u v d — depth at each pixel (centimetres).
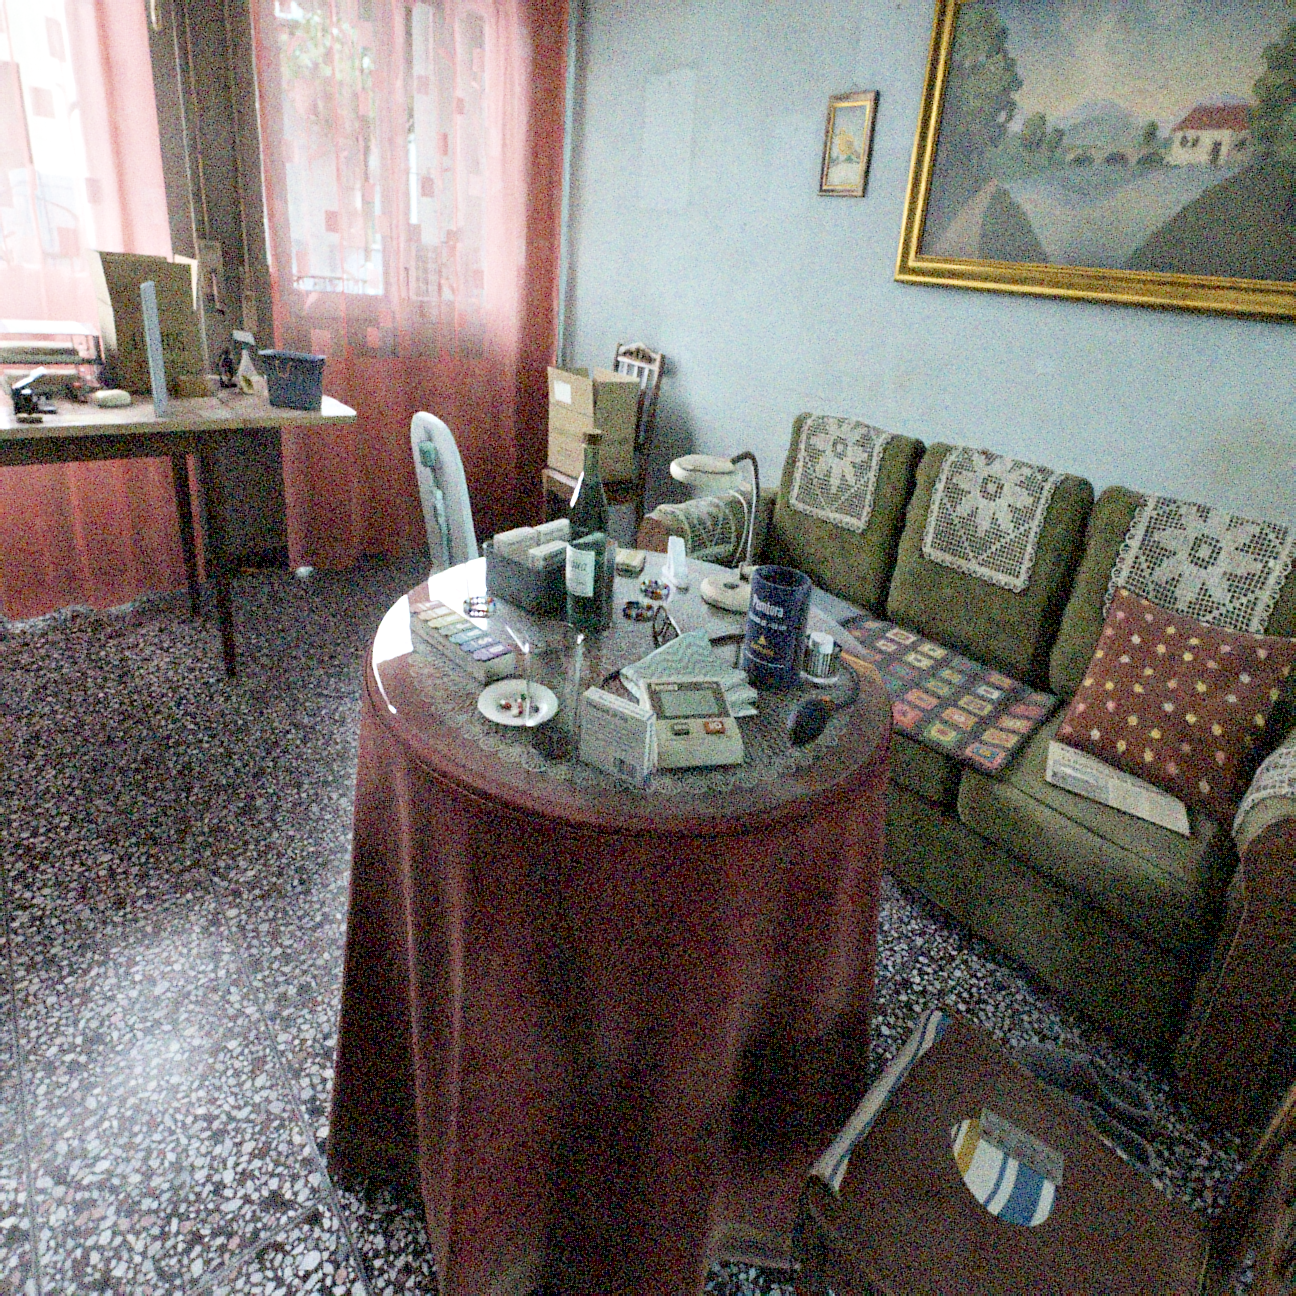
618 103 364.7
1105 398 224.2
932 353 262.7
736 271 323.8
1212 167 197.0
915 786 191.5
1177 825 161.7
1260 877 138.7
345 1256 121.7
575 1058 102.5
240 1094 142.4
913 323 266.4
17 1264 116.2
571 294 414.0
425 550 404.3
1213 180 197.2
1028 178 230.7
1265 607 173.9
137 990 159.0
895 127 261.4
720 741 98.4
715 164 324.4
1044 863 168.8
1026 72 227.1
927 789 188.6
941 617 232.0
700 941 90.8
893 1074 101.5
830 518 260.2
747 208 314.7
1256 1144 84.8
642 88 351.0
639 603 142.7
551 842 89.2
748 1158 116.1
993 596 219.6
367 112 323.2
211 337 321.2
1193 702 172.1
